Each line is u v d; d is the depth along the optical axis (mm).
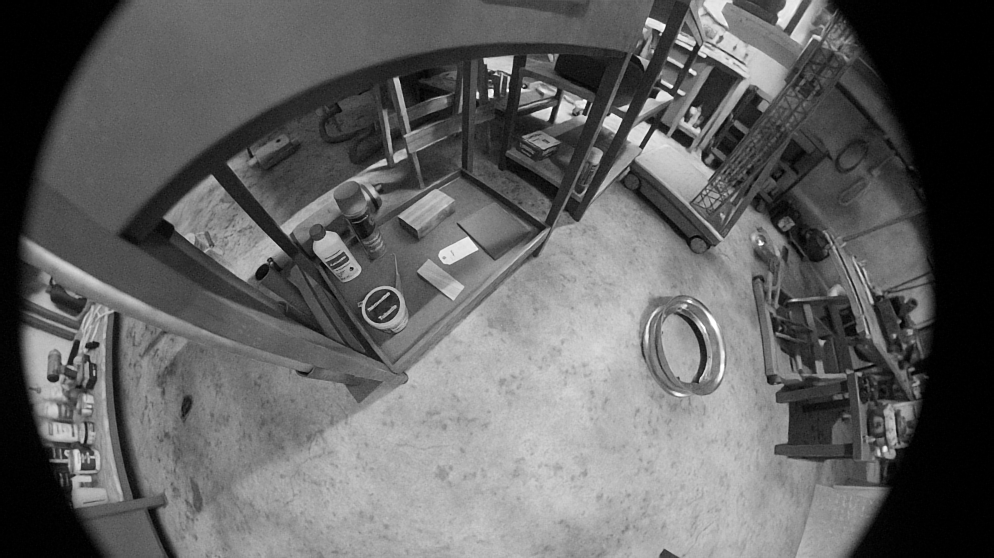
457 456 564
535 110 1142
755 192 548
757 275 866
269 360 244
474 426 604
